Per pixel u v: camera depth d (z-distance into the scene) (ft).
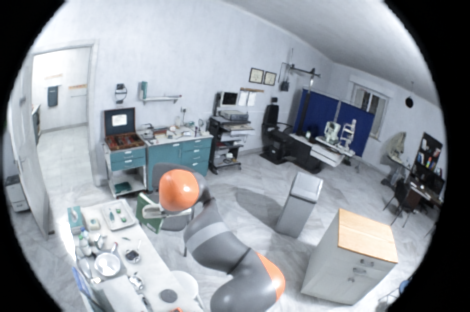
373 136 18.277
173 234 7.379
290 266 6.649
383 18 4.125
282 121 17.237
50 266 4.005
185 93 10.163
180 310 2.576
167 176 1.974
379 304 4.260
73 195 7.680
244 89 12.616
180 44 8.645
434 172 11.475
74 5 4.268
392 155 13.905
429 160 12.037
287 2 6.955
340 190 12.701
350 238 4.696
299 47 14.558
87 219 3.946
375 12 4.080
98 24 5.607
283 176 13.307
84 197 7.831
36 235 4.743
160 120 9.906
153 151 8.316
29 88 4.387
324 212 10.126
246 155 15.418
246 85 12.692
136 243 3.810
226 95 11.271
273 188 11.735
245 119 11.842
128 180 9.239
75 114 14.665
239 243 1.688
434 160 11.660
